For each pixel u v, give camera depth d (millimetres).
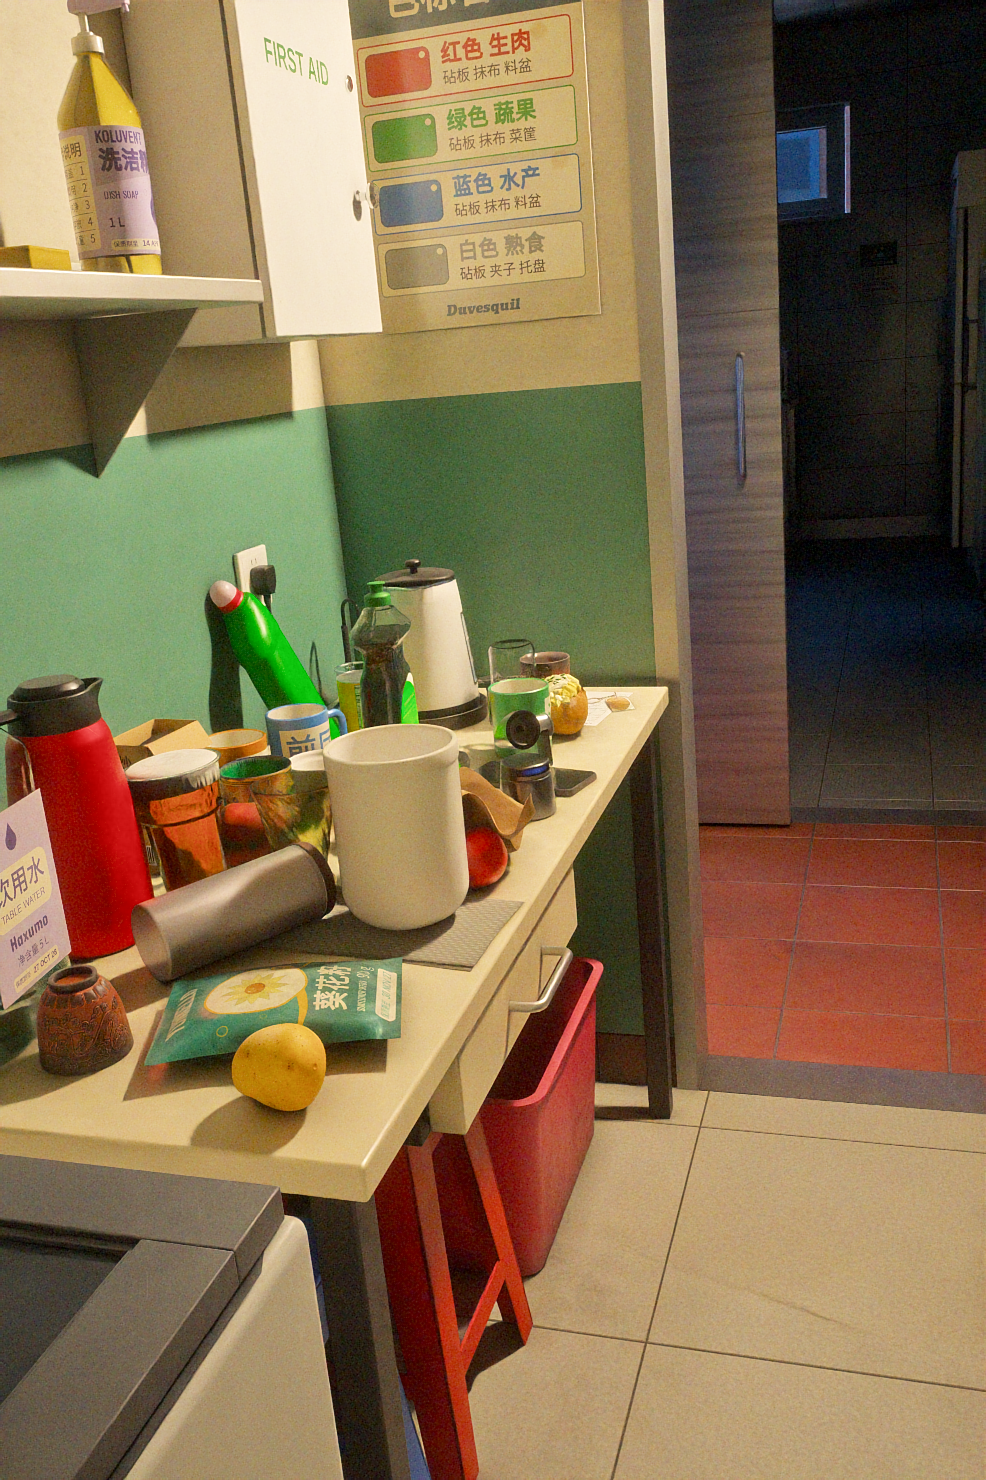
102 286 1175
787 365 7122
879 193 7248
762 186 2979
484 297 1973
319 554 2084
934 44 6962
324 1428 686
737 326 3084
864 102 7137
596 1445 1565
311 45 1697
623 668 2089
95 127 1286
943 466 7575
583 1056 2047
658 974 2125
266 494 1909
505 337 1986
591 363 1961
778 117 7373
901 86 7064
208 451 1749
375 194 1823
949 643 5174
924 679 4699
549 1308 1794
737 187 2995
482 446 2047
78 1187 668
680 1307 1775
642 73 1820
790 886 3071
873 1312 1735
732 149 2974
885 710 4372
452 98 1900
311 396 2053
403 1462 1022
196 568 1721
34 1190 669
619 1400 1628
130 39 1550
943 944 2727
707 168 3001
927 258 7277
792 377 7429
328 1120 947
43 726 1199
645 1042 2170
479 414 2033
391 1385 998
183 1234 624
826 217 7342
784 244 7464
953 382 6447
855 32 7050
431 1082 1016
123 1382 535
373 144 1952
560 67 1846
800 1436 1552
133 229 1321
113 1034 1048
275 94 1601
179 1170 936
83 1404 526
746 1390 1626
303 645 2029
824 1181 2008
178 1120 964
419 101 1915
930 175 7151
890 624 5579
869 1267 1818
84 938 1238
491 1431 1599
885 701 4474
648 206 1869
